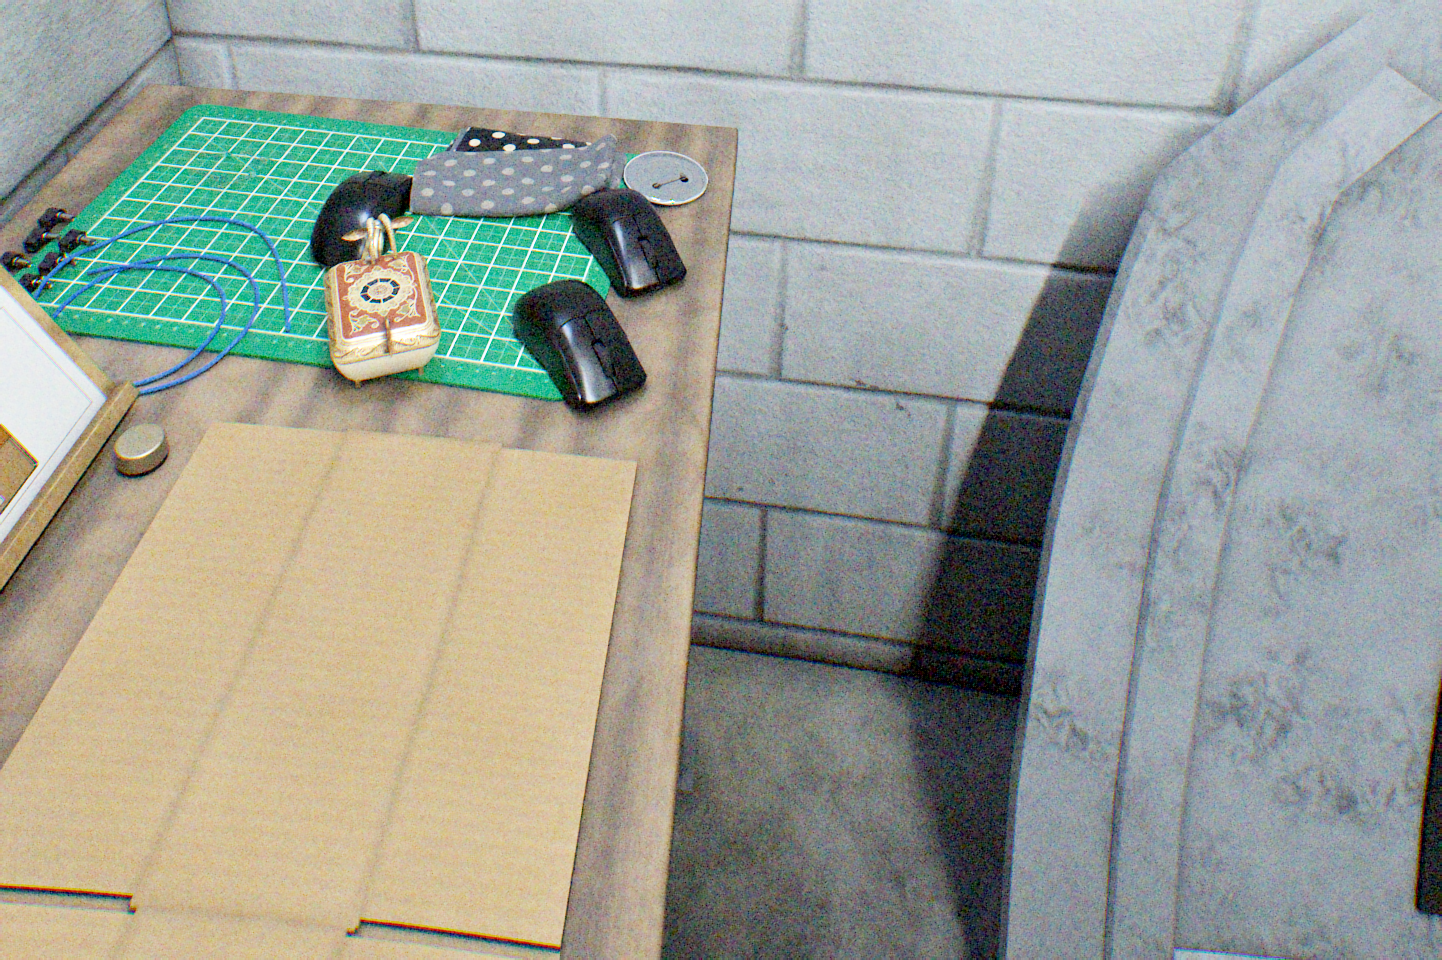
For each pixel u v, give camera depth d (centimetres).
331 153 109.6
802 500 149.7
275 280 94.3
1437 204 108.8
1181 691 119.6
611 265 93.8
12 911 57.7
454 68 128.0
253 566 71.9
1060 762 122.7
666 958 135.0
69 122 112.5
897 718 156.7
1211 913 124.9
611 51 124.5
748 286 136.1
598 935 56.9
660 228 95.6
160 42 127.2
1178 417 114.8
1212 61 116.6
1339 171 106.7
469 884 57.9
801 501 149.8
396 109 116.8
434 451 79.0
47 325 80.4
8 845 60.0
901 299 134.1
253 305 91.8
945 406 140.3
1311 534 117.3
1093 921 125.5
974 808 148.3
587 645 67.6
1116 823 123.3
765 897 139.8
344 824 60.1
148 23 124.6
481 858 58.8
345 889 57.8
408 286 86.5
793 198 129.9
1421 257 110.2
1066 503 117.2
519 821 60.1
